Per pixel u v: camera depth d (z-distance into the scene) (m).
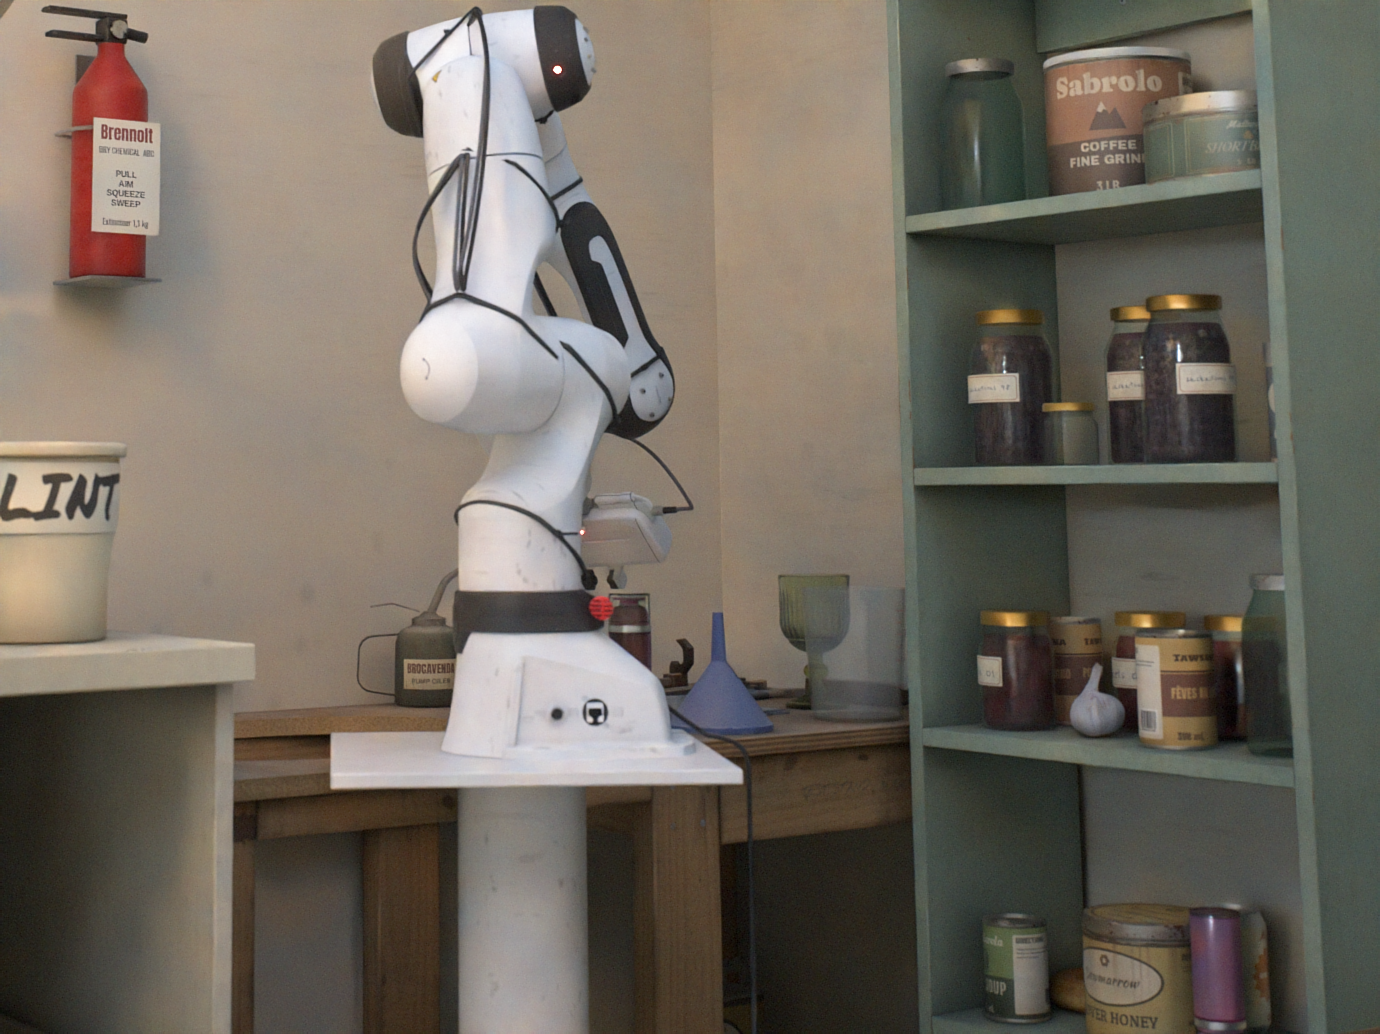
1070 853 2.679
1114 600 2.706
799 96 3.208
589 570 2.617
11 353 2.702
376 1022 2.797
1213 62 2.651
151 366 2.802
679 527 3.227
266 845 2.810
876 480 3.031
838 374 3.104
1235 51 2.628
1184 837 2.602
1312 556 2.211
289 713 2.780
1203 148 2.347
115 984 2.127
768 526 3.191
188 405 2.823
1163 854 2.623
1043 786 2.667
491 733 2.046
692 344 3.280
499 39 2.268
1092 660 2.602
